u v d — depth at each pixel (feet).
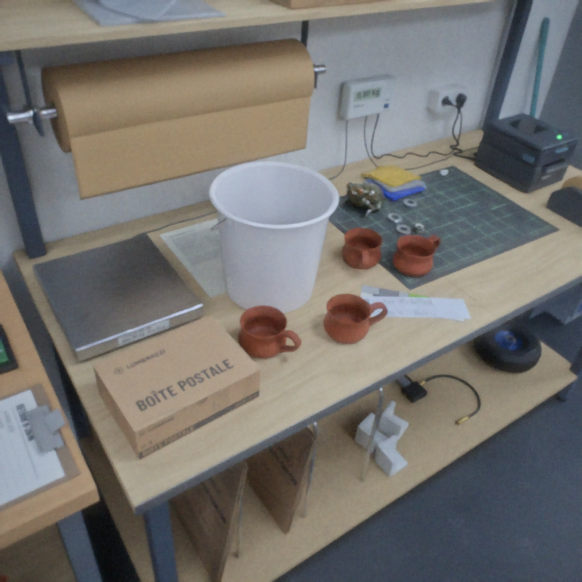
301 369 3.897
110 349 3.844
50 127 4.360
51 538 5.011
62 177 4.628
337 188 5.926
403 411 6.670
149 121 4.017
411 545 5.947
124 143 4.005
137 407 3.224
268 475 5.437
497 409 6.801
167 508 3.481
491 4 6.402
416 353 4.103
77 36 3.227
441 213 5.668
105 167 4.022
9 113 3.702
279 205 4.581
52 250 4.734
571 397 7.742
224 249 4.125
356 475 5.955
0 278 4.307
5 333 3.818
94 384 3.661
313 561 5.740
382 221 5.466
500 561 5.885
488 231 5.468
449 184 6.165
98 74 3.786
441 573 5.742
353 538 5.960
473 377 7.182
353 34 5.528
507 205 5.897
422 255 4.972
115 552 5.663
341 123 6.070
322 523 5.514
